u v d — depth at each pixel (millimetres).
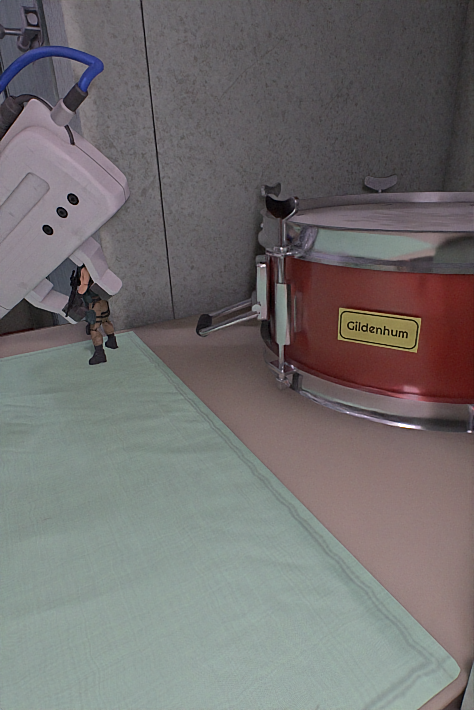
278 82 477
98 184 291
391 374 286
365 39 510
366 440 278
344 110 528
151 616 175
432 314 262
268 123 487
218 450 274
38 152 281
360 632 166
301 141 514
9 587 190
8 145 283
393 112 563
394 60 538
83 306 393
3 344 456
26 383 369
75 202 300
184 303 511
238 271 531
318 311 305
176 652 162
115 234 448
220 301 533
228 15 431
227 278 527
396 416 291
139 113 422
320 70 496
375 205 458
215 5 422
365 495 233
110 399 338
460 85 595
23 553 206
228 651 162
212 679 153
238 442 280
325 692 148
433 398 279
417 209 412
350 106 530
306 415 308
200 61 432
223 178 483
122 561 200
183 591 185
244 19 439
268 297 370
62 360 410
